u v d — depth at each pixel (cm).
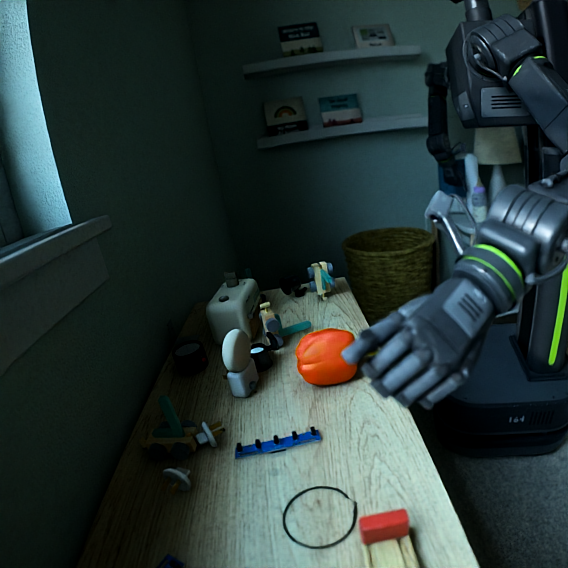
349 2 124.7
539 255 25.3
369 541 24.2
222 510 31.1
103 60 51.1
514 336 104.9
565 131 41.5
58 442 30.8
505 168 155.7
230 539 27.9
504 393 85.5
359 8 125.9
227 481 34.6
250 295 63.5
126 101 60.8
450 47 71.8
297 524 28.6
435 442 104.6
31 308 29.8
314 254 169.0
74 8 40.4
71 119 41.5
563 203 25.0
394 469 32.6
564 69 56.2
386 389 25.2
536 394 81.7
